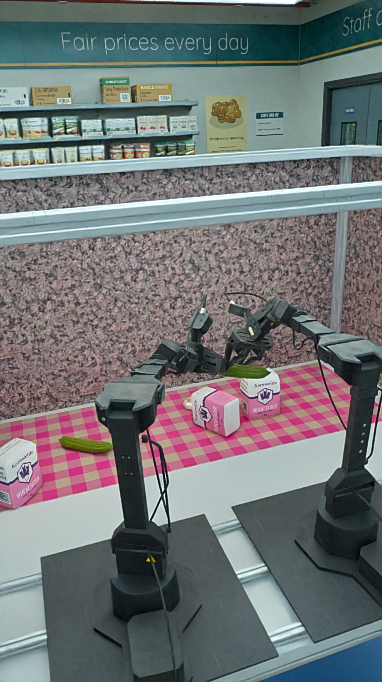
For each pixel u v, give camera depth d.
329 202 0.645
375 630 0.987
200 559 1.095
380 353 0.950
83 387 1.780
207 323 1.214
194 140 6.574
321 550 1.091
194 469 1.430
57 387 1.750
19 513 1.295
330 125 6.707
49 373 1.723
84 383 1.776
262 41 6.778
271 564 1.074
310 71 6.834
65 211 0.547
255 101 7.036
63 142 6.397
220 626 0.946
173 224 0.585
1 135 5.839
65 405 1.782
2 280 1.572
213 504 1.293
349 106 6.277
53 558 1.117
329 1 6.232
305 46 6.826
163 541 0.928
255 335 1.294
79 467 1.461
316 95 6.793
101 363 1.770
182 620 0.951
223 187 1.689
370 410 0.984
